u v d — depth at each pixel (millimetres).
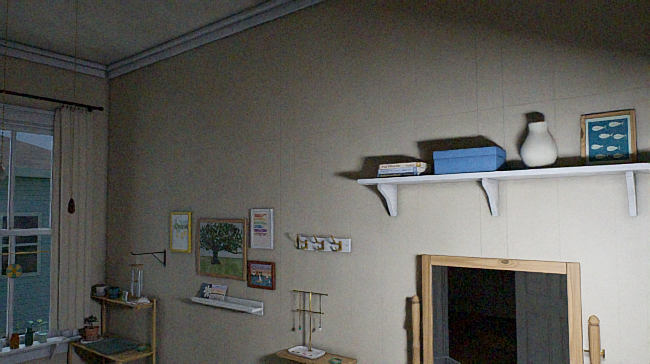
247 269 2920
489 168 1832
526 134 1921
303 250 2642
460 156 1900
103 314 3926
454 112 2119
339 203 2499
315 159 2615
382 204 2334
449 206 2115
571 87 1823
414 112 2245
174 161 3455
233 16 3032
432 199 2168
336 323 2478
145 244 3650
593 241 1754
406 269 2236
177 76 3478
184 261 3328
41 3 2847
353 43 2486
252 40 2981
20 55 3527
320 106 2609
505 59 1987
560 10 1859
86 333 3664
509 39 1980
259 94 2920
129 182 3838
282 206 2757
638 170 1550
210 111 3216
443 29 2169
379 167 2151
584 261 1770
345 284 2453
